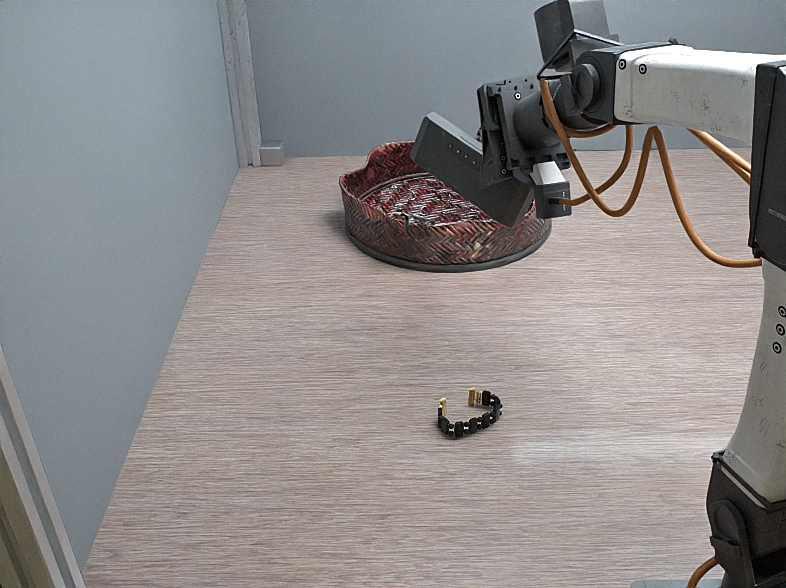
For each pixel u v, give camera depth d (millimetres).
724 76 569
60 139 735
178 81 1126
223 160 1397
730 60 576
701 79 593
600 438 898
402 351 1039
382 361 1023
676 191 703
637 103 665
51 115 717
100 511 812
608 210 769
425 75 1475
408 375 999
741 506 634
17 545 598
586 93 714
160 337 1022
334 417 938
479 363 1015
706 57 602
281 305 1134
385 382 988
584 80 713
